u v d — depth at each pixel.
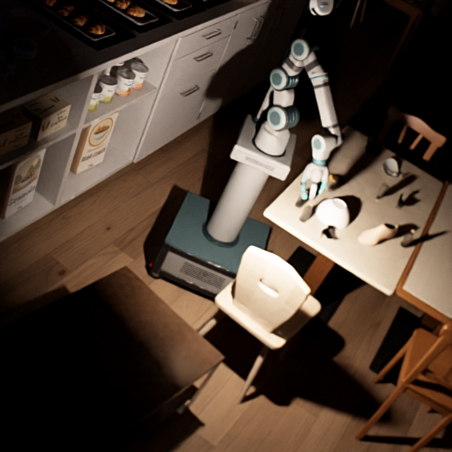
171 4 3.820
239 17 4.229
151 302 2.633
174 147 4.469
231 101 5.042
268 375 2.948
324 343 3.224
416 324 3.483
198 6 3.966
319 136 2.738
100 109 3.404
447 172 5.251
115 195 3.857
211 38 4.008
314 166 2.784
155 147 4.182
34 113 2.968
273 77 2.966
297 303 2.446
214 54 4.194
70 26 3.255
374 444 2.663
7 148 2.860
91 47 3.144
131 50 3.238
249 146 3.040
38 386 2.115
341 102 5.823
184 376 2.331
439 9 9.229
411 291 2.628
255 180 3.090
